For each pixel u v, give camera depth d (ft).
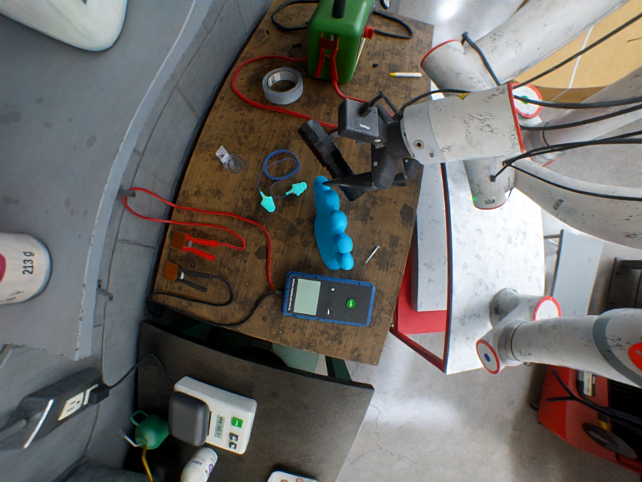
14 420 1.162
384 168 1.116
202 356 2.088
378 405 4.933
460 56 0.941
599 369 0.969
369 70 2.379
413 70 2.388
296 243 2.275
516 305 2.083
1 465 1.240
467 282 2.481
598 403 4.179
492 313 2.403
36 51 0.660
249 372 2.084
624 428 4.195
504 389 4.935
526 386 4.936
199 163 2.311
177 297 2.210
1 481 1.278
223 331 4.290
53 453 1.435
